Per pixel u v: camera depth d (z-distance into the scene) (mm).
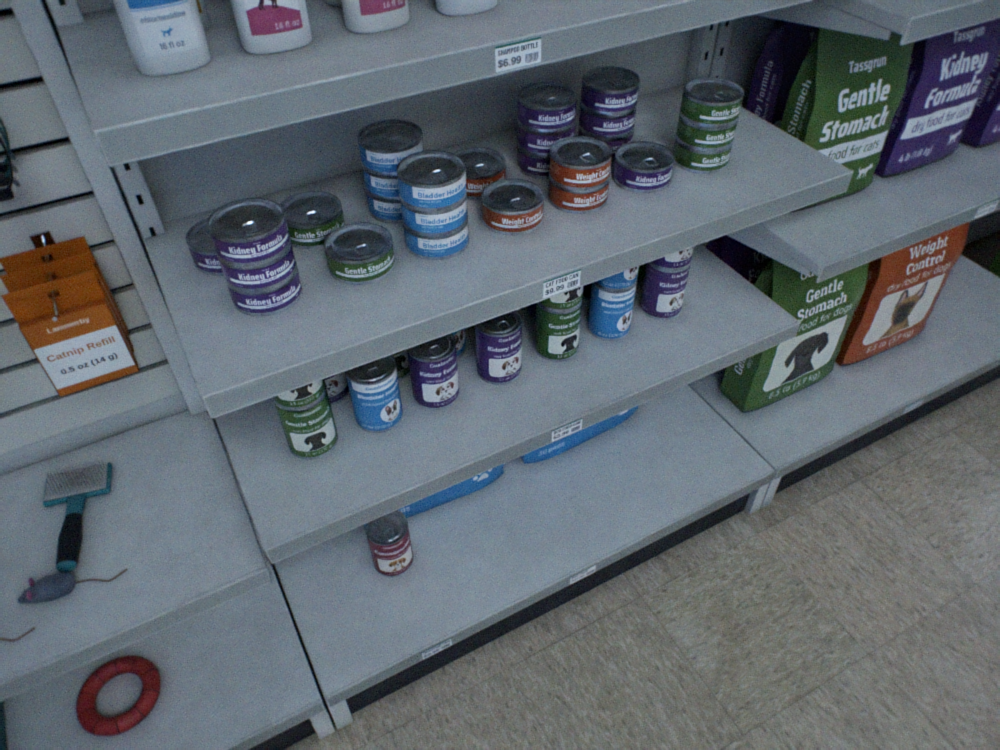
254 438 1174
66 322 930
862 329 1709
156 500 1141
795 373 1658
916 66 1342
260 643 1315
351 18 805
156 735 1207
